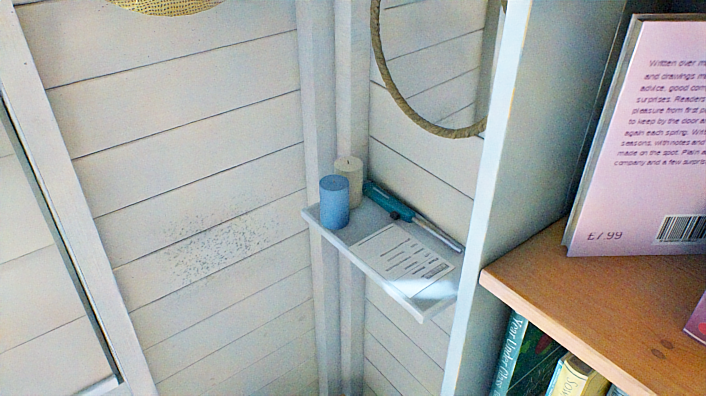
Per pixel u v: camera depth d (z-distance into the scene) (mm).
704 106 395
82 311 822
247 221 1033
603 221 459
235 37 832
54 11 662
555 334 425
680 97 390
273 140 978
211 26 799
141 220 883
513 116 383
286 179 1045
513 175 427
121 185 830
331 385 1455
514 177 429
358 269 1191
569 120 442
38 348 803
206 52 815
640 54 369
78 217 763
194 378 1154
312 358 1413
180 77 807
